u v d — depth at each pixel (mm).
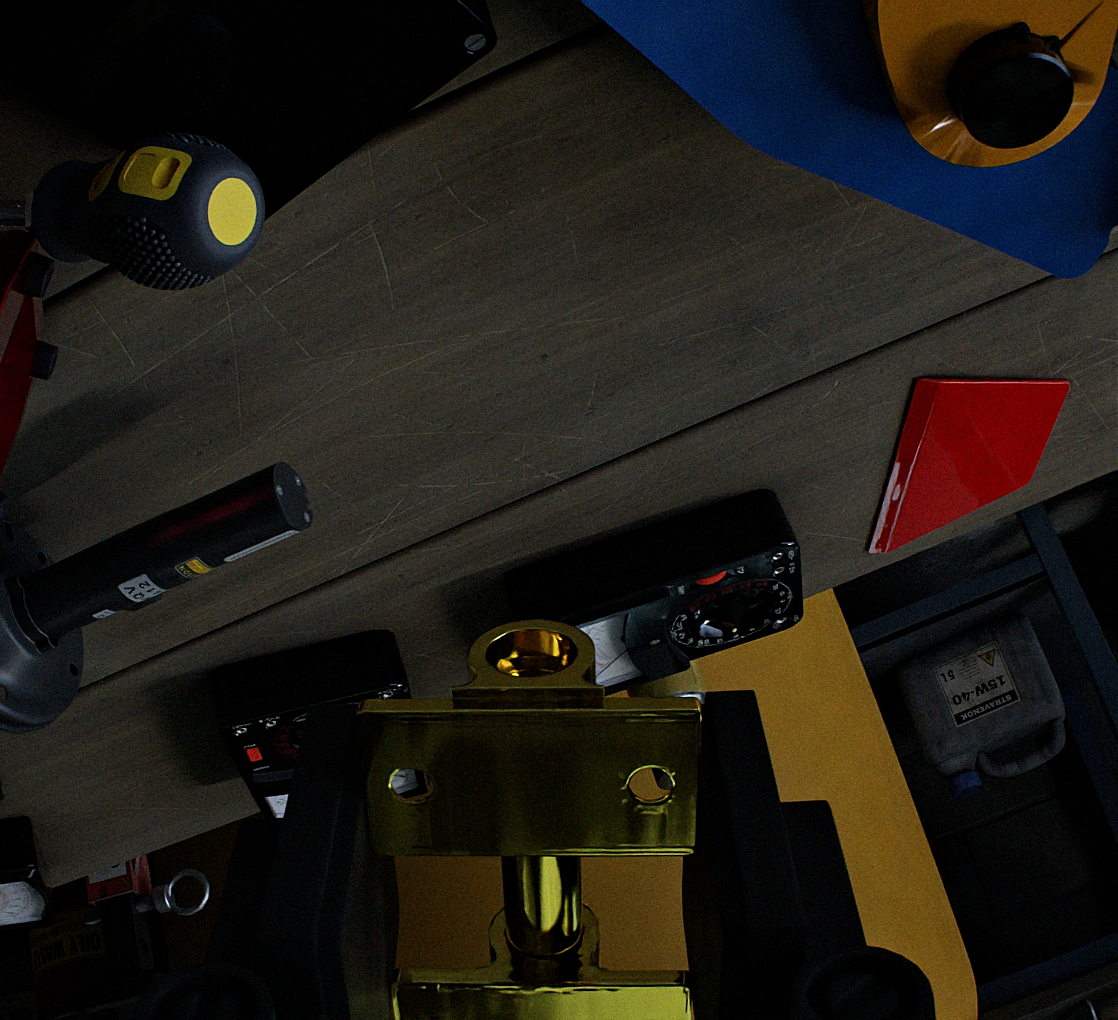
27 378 455
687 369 562
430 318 503
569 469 606
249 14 333
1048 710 2288
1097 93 360
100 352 479
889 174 404
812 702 1568
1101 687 2175
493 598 687
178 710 715
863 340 570
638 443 600
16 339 446
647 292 516
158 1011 122
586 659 141
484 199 458
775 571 660
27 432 506
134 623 635
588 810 141
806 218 498
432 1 341
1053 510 2580
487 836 144
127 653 656
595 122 438
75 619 513
